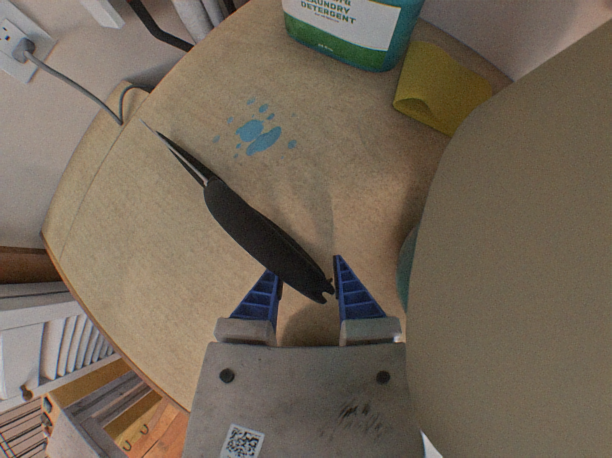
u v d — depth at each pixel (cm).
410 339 6.1
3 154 14.0
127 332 23.1
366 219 23.3
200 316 23.0
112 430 57.0
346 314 12.7
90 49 18.8
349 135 24.3
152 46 28.3
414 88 21.7
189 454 5.6
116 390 34.1
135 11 18.5
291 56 25.8
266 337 10.7
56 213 25.6
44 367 25.9
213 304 23.1
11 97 11.4
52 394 46.5
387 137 24.1
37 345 22.4
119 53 23.8
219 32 27.1
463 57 25.1
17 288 19.7
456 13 21.6
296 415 7.3
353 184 23.7
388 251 22.9
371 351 9.3
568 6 7.7
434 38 25.6
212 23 30.1
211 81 26.0
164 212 24.4
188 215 24.2
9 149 14.7
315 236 23.4
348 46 21.8
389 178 23.6
